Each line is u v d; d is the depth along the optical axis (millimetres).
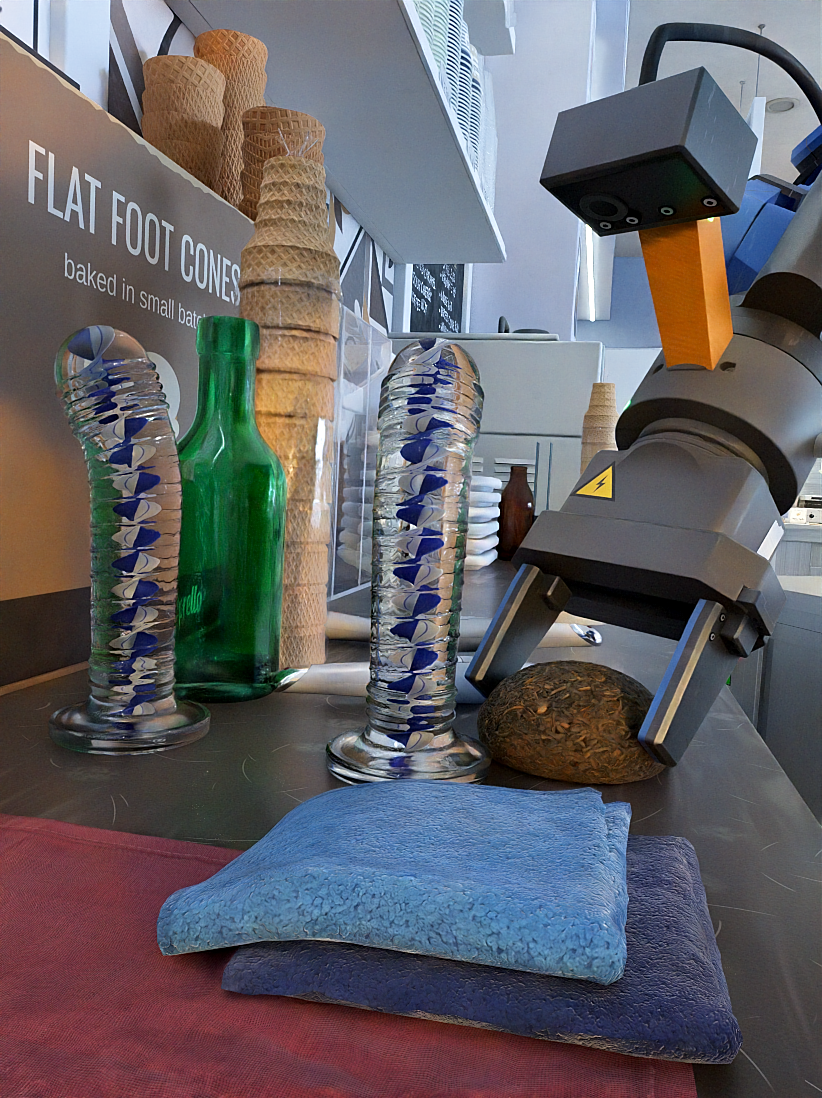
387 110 1068
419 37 899
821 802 1712
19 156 384
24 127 386
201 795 284
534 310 2611
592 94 3346
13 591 399
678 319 361
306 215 469
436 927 169
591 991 164
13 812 262
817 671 1732
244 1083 147
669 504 350
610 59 3072
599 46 2988
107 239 451
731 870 247
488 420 1526
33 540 410
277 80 1003
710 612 316
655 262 356
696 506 341
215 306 572
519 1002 162
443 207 1424
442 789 247
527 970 166
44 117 398
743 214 410
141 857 233
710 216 325
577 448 1494
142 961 183
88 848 237
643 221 342
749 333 367
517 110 2585
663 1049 154
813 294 350
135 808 270
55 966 180
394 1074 152
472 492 1127
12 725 351
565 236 2577
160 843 242
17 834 242
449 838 211
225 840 250
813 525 6641
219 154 741
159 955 186
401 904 173
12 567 397
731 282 406
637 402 379
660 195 320
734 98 4473
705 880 240
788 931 213
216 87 723
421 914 171
